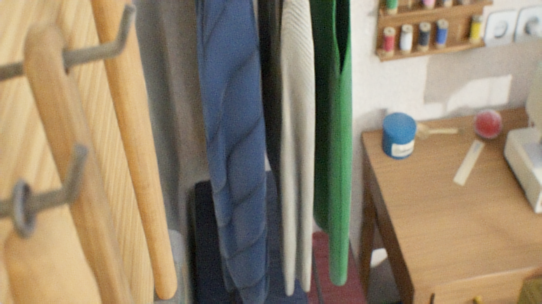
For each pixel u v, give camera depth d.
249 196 0.910
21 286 0.166
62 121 0.214
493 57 1.519
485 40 1.477
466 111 1.604
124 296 0.278
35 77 0.203
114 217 0.448
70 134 0.218
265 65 1.202
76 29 0.382
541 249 1.264
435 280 1.225
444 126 1.561
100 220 0.246
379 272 1.918
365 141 1.539
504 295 1.291
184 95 1.448
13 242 0.167
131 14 0.205
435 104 1.575
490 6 1.436
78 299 0.177
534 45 1.517
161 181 1.005
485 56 1.514
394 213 1.360
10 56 0.257
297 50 0.782
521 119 1.562
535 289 1.565
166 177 1.089
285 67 0.809
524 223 1.316
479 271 1.234
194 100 1.460
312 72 0.809
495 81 1.562
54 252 0.166
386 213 1.383
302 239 1.008
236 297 1.260
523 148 1.371
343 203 0.973
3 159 0.238
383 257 1.880
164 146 1.105
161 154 1.043
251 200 0.914
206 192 1.485
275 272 1.299
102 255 0.255
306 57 0.789
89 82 0.406
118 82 0.343
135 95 0.352
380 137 1.546
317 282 1.511
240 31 0.770
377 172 1.456
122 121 0.360
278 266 1.310
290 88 0.837
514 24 1.464
